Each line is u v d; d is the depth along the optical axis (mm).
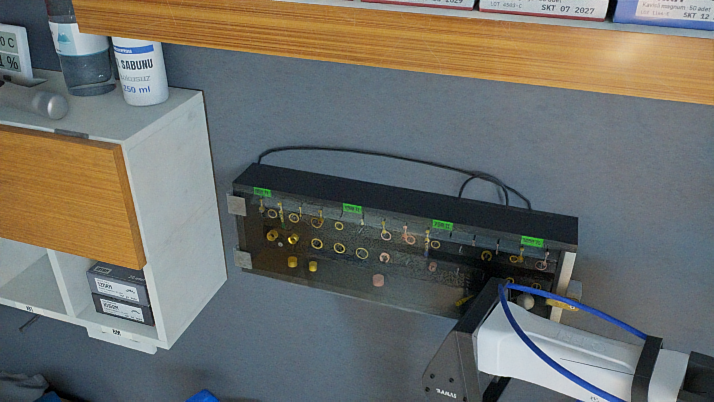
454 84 681
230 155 836
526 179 710
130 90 730
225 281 969
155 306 785
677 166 646
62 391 1316
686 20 387
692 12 383
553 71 409
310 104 754
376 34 436
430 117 711
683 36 374
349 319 921
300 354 999
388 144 747
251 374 1068
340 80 724
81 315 861
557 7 406
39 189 715
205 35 483
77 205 707
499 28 406
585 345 548
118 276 823
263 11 456
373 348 936
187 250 826
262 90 767
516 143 692
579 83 408
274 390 1070
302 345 986
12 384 1298
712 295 708
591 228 715
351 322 923
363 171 779
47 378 1309
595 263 736
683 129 625
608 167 671
